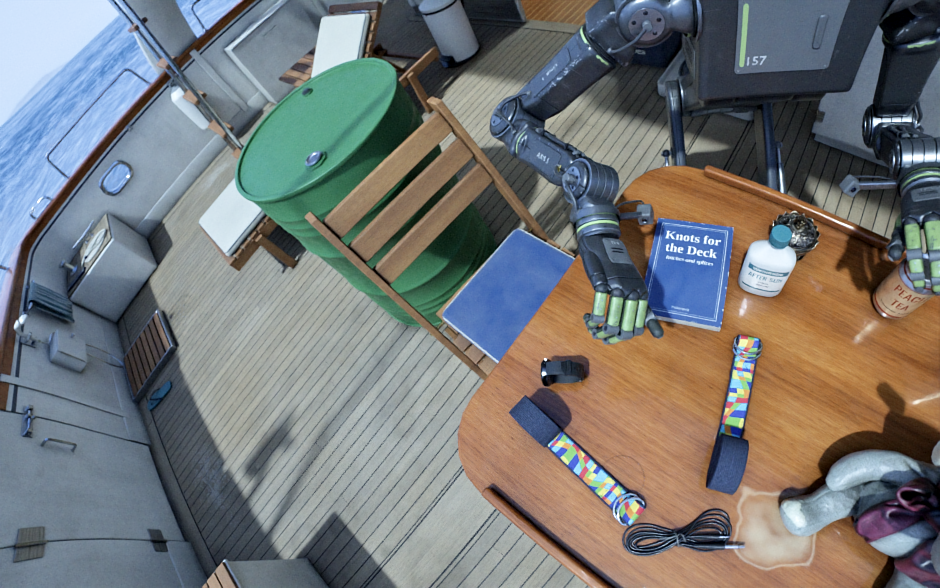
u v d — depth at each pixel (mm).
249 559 1492
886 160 546
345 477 1539
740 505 503
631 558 525
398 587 1261
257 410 1862
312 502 1533
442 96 2535
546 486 622
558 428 609
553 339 738
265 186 1098
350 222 1013
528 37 2547
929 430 438
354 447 1591
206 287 2513
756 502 496
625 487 579
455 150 1079
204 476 1788
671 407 610
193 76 2998
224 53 3094
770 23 486
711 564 479
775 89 582
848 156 1382
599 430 635
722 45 542
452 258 1468
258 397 1899
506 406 710
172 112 3007
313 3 3422
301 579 1268
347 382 1754
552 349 730
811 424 512
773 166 989
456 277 1549
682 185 789
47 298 2135
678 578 487
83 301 2564
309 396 1791
